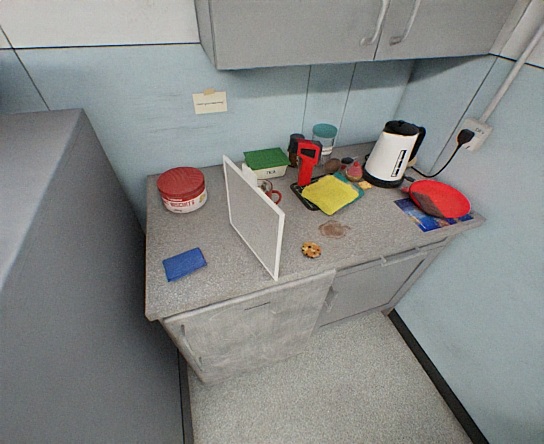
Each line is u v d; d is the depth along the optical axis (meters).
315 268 0.738
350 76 1.013
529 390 0.897
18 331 0.317
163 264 0.709
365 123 1.201
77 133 0.610
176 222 0.843
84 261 0.515
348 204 0.926
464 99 0.906
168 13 0.709
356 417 1.218
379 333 1.505
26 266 0.354
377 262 0.953
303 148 0.868
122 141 0.905
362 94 1.087
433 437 1.175
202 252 0.759
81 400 0.411
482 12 0.691
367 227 0.856
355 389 1.300
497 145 0.838
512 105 0.778
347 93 1.061
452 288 1.110
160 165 1.015
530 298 0.837
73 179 0.542
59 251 0.438
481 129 0.843
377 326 1.534
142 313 0.806
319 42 0.610
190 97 0.877
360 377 1.339
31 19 0.634
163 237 0.795
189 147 1.002
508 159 0.817
